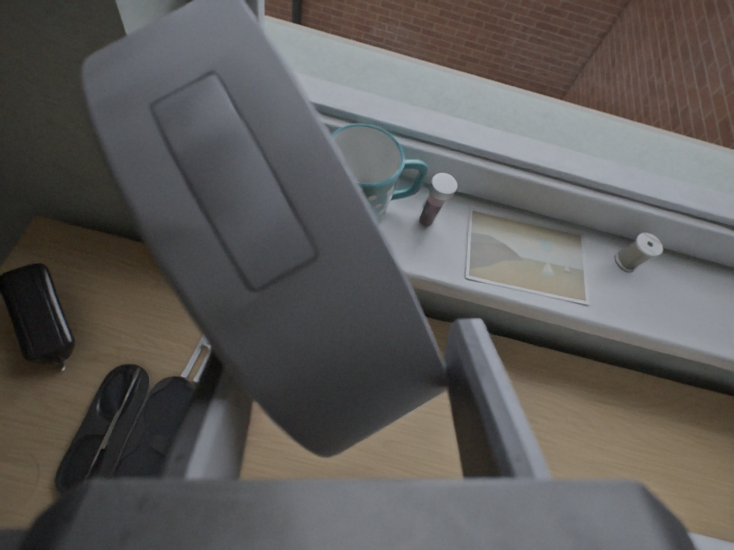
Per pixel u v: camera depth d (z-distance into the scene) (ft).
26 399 1.656
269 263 0.310
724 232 1.820
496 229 1.872
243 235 0.307
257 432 1.730
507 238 1.861
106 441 1.611
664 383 2.096
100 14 1.134
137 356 1.782
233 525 0.221
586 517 0.232
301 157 0.308
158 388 1.719
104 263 1.925
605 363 2.098
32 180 1.905
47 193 1.974
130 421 1.655
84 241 1.953
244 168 0.307
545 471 0.293
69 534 0.215
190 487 0.236
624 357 2.208
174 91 0.323
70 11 1.144
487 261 1.795
